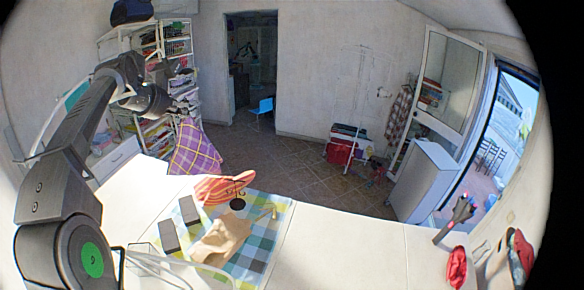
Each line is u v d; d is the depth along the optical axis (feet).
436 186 3.798
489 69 1.804
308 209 2.055
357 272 1.387
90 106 0.410
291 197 6.698
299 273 1.450
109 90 0.538
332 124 8.866
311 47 7.092
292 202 2.146
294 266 1.511
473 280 0.763
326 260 1.535
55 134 0.297
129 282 1.217
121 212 1.900
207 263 1.493
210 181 2.201
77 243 0.200
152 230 1.758
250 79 20.777
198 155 1.766
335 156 7.512
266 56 18.370
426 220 5.218
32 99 1.990
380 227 1.768
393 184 7.025
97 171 3.751
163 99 1.112
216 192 1.856
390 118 7.238
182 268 1.451
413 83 6.001
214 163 1.915
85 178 0.364
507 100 2.938
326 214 1.985
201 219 1.932
